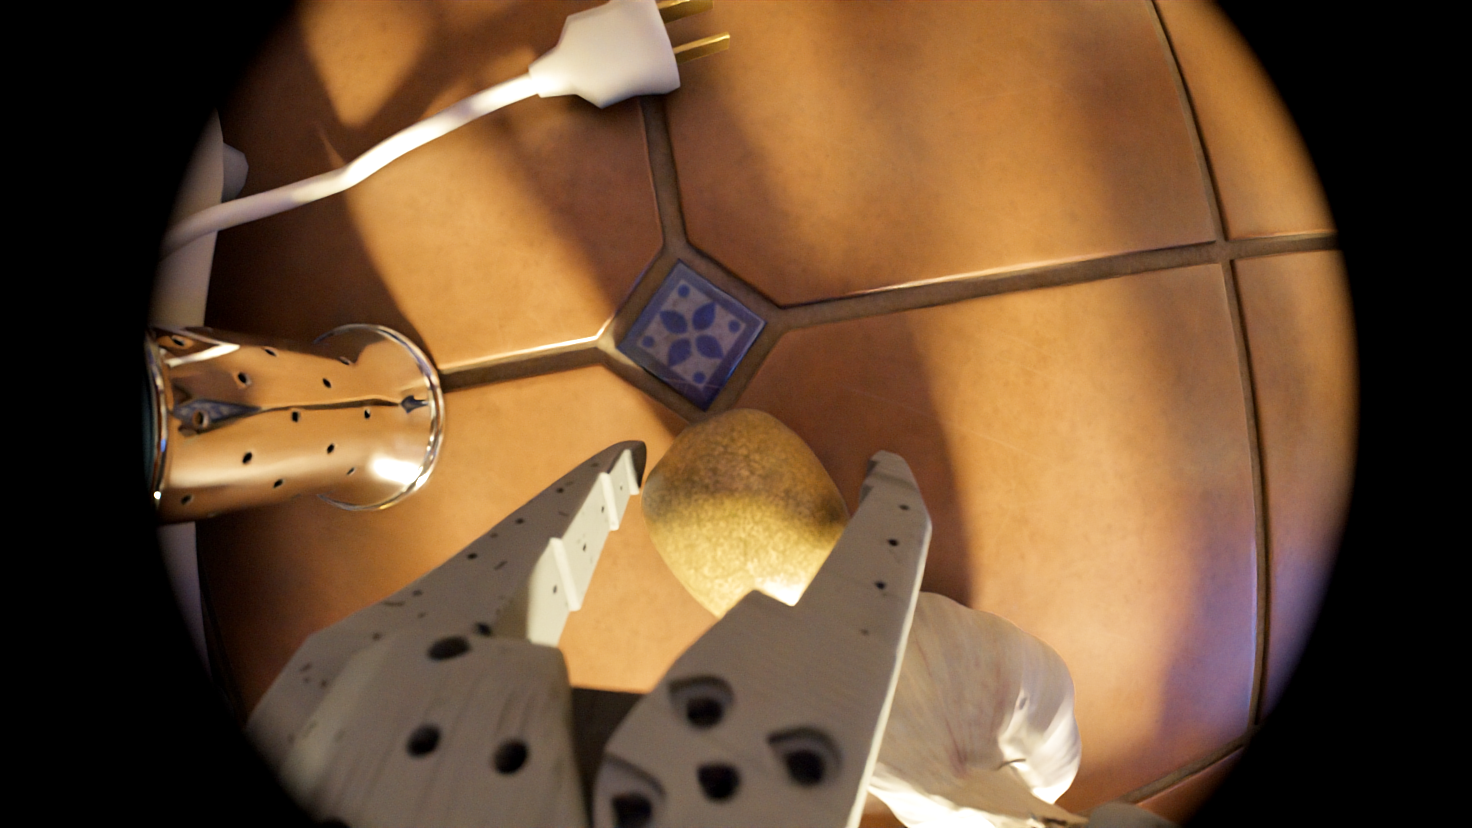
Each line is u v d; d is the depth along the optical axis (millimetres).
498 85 129
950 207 143
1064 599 143
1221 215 148
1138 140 146
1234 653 146
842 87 143
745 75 142
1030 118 145
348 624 62
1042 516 143
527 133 140
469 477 138
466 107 129
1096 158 145
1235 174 147
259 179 137
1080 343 144
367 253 138
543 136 140
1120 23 146
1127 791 144
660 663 139
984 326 143
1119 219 145
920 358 143
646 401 140
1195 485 145
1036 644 114
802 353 142
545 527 87
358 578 137
